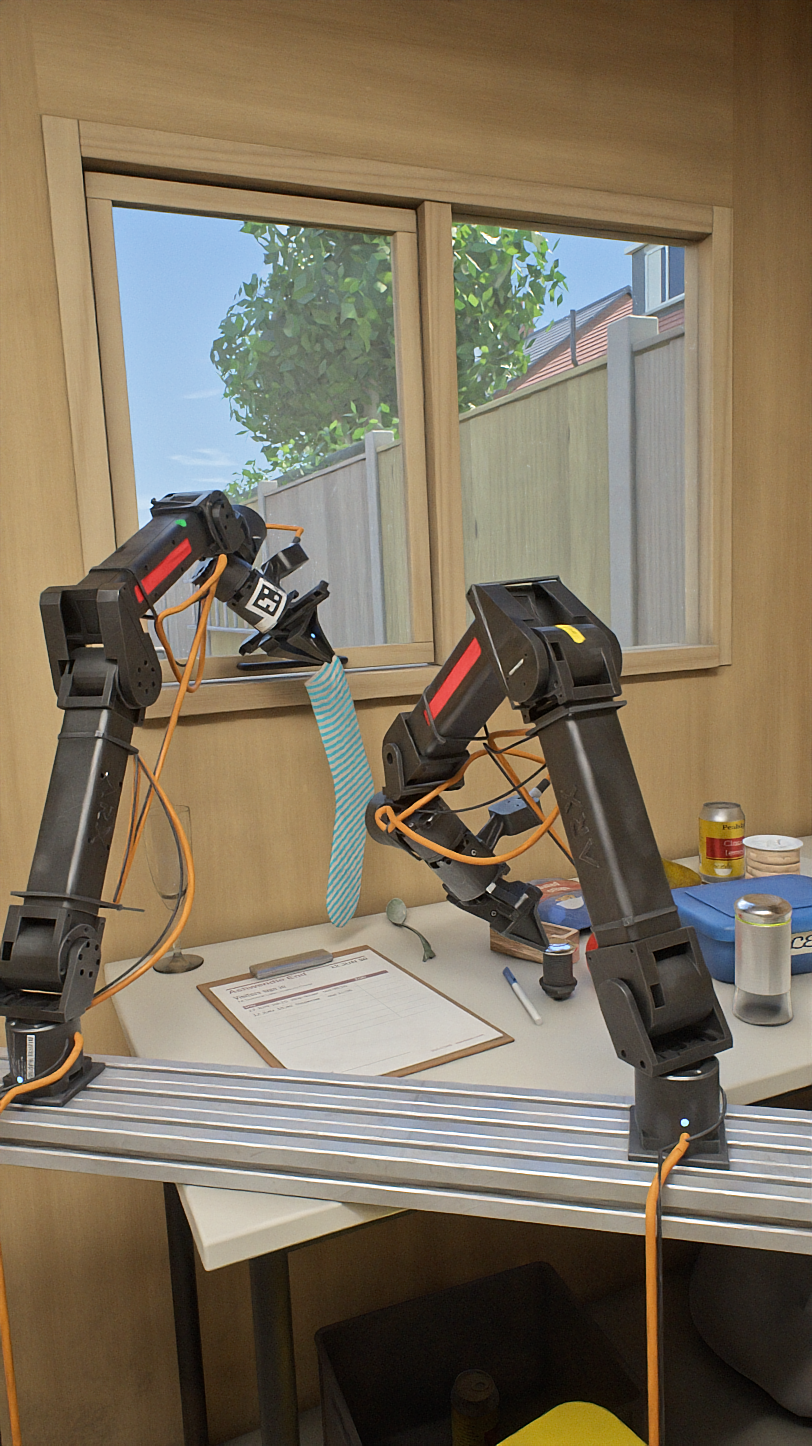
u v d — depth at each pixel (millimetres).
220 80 1213
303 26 1245
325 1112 803
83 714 920
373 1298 1494
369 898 1416
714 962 1120
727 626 1611
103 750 906
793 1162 708
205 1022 1080
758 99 1524
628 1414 1212
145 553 981
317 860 1378
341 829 1259
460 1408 1328
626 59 1427
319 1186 753
